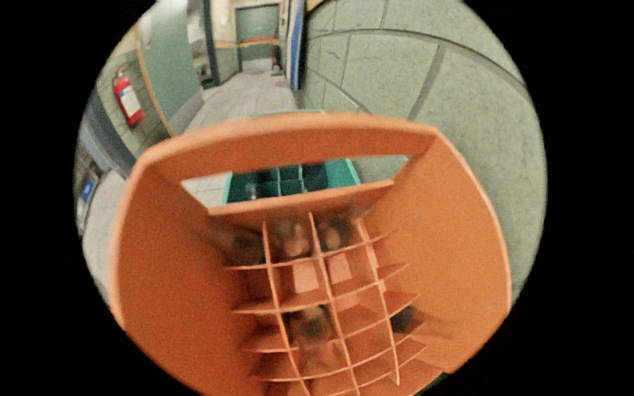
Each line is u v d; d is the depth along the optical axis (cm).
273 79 203.1
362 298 17.8
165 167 6.3
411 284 14.3
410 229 16.0
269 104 125.6
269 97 139.2
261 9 141.1
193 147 6.2
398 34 10.8
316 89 60.6
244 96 144.3
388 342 8.5
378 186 18.3
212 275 10.9
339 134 8.4
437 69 8.7
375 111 25.2
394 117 20.4
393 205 19.7
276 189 54.6
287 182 52.0
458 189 8.6
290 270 22.8
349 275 22.8
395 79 16.9
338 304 19.2
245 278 19.7
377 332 11.7
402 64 13.9
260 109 117.8
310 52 56.0
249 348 7.4
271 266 15.1
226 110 118.5
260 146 7.8
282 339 10.5
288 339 9.7
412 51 10.6
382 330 10.7
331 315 13.4
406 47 11.1
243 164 8.6
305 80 78.2
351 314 15.5
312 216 21.4
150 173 5.5
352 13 16.3
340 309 18.5
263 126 6.9
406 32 9.2
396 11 7.2
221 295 10.8
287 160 9.3
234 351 6.0
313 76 60.7
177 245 7.3
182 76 72.9
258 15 155.8
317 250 16.9
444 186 10.4
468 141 8.3
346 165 32.5
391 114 20.9
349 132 8.4
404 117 18.1
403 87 16.0
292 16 56.3
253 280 20.8
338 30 25.7
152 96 41.5
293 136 7.8
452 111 9.4
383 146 10.2
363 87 26.5
